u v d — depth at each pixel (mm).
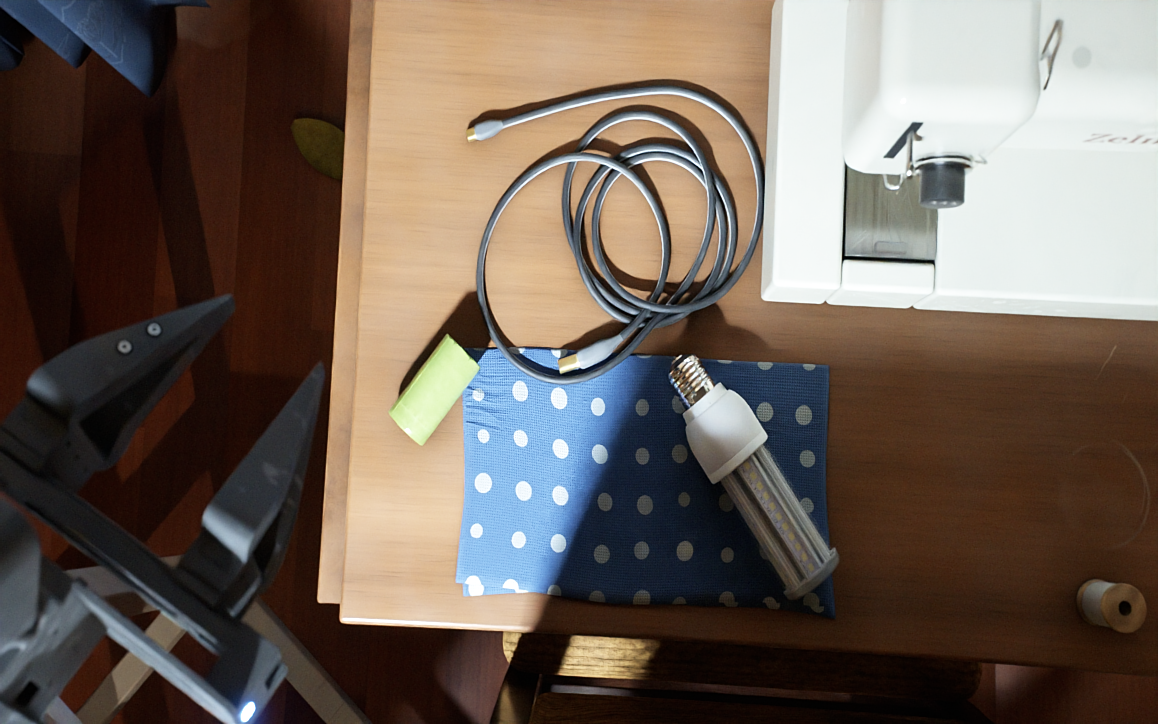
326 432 1575
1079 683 1559
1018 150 784
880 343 844
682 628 828
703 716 914
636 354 841
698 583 828
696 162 848
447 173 851
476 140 853
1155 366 845
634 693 1134
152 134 1603
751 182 852
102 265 1589
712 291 841
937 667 1091
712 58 859
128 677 1416
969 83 594
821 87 786
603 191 846
